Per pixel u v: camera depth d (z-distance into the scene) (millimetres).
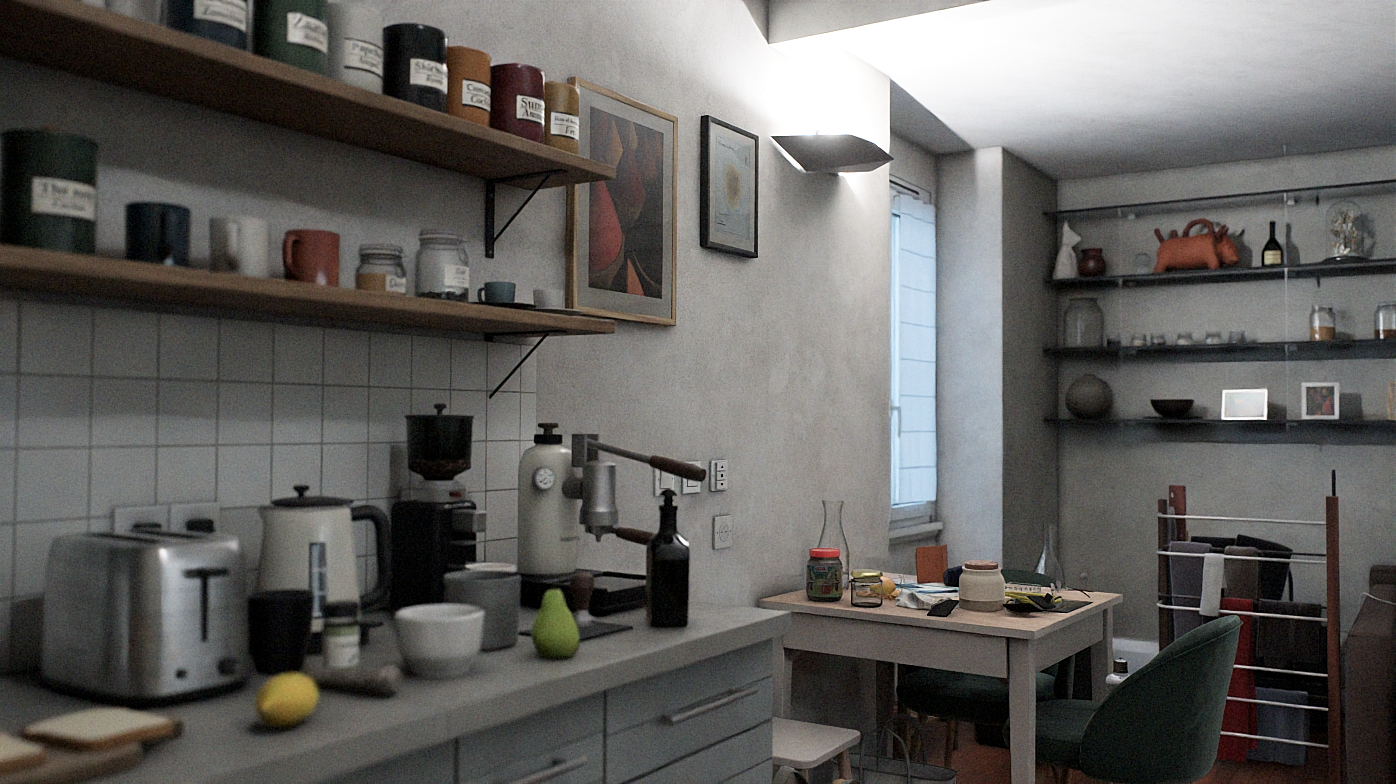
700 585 2956
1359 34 3546
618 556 2666
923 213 4907
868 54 3768
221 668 1401
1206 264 5186
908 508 4823
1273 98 4247
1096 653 3290
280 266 1903
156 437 1708
